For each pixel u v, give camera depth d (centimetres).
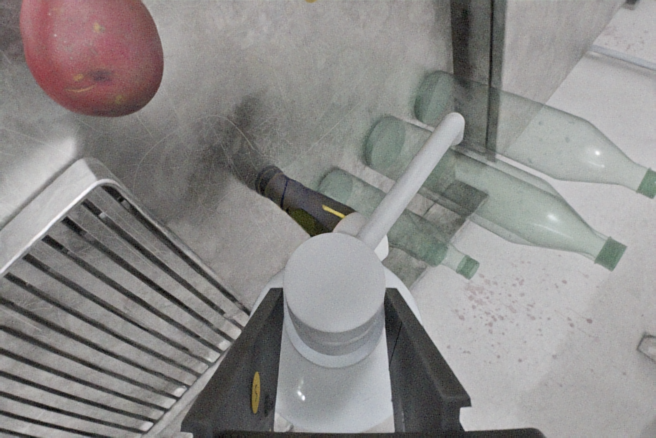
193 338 38.3
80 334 28.8
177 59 27.3
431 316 61.0
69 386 30.2
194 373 41.9
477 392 53.1
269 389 10.3
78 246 25.5
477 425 50.7
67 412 31.9
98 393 32.8
